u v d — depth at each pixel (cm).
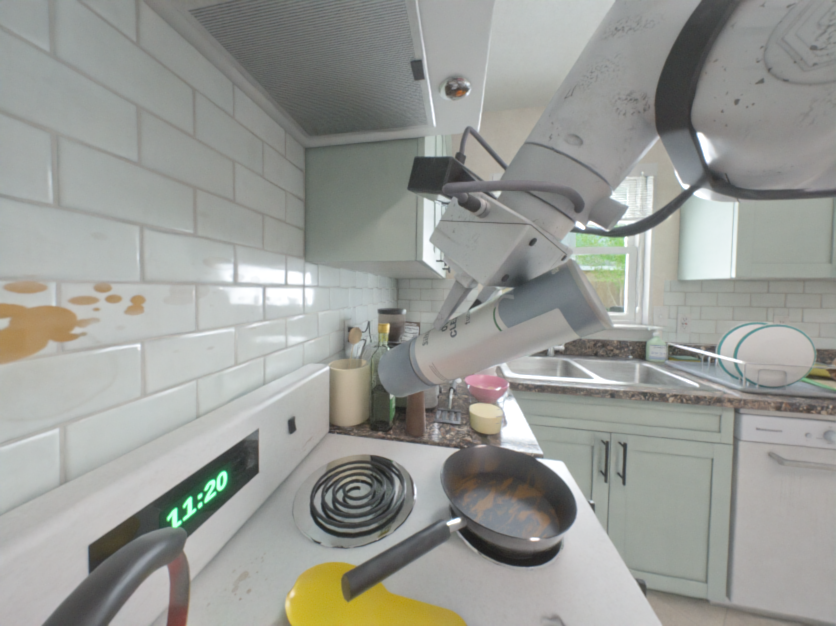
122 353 34.3
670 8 13.9
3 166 25.1
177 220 40.7
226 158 49.0
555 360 154.6
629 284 165.3
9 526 22.7
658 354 149.8
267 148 59.1
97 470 29.7
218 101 47.1
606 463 106.8
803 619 106.2
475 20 37.7
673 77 13.6
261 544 41.3
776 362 106.8
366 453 64.5
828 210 116.9
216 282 47.4
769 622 106.4
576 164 17.1
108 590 14.2
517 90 153.9
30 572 21.9
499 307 21.6
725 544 103.7
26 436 26.8
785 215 119.7
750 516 101.6
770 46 11.2
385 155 69.2
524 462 54.5
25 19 26.2
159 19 37.7
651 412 108.1
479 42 41.0
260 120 57.0
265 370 59.9
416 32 38.9
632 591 35.5
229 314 50.1
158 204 38.1
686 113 13.8
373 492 52.1
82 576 24.9
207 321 45.7
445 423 77.7
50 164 28.0
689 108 13.6
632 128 16.0
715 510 104.0
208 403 46.2
